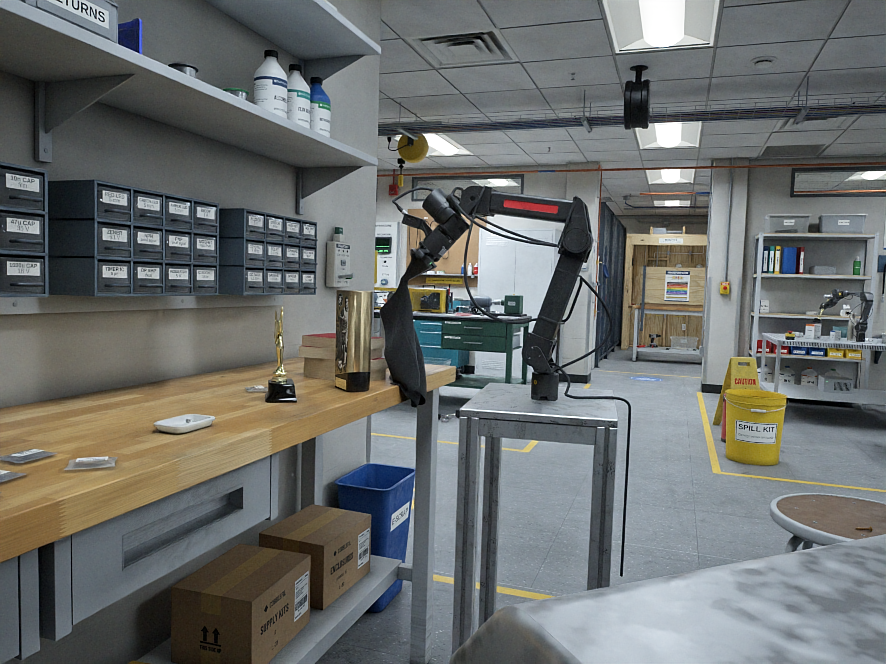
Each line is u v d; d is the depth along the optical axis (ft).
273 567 5.095
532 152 24.514
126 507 2.604
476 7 11.864
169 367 5.102
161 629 5.161
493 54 14.487
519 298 20.748
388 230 29.024
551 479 13.067
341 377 4.830
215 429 3.456
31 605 2.375
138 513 2.846
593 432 4.273
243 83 5.772
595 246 26.782
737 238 24.401
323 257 7.233
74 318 4.268
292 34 5.899
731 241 24.473
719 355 24.815
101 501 2.486
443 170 28.356
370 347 4.841
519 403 4.717
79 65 3.583
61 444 3.051
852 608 1.177
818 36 12.655
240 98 4.388
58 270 3.848
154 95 4.141
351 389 4.742
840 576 1.311
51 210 3.842
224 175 5.598
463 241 28.144
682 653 1.015
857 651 1.034
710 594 1.217
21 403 3.947
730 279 24.553
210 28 5.336
